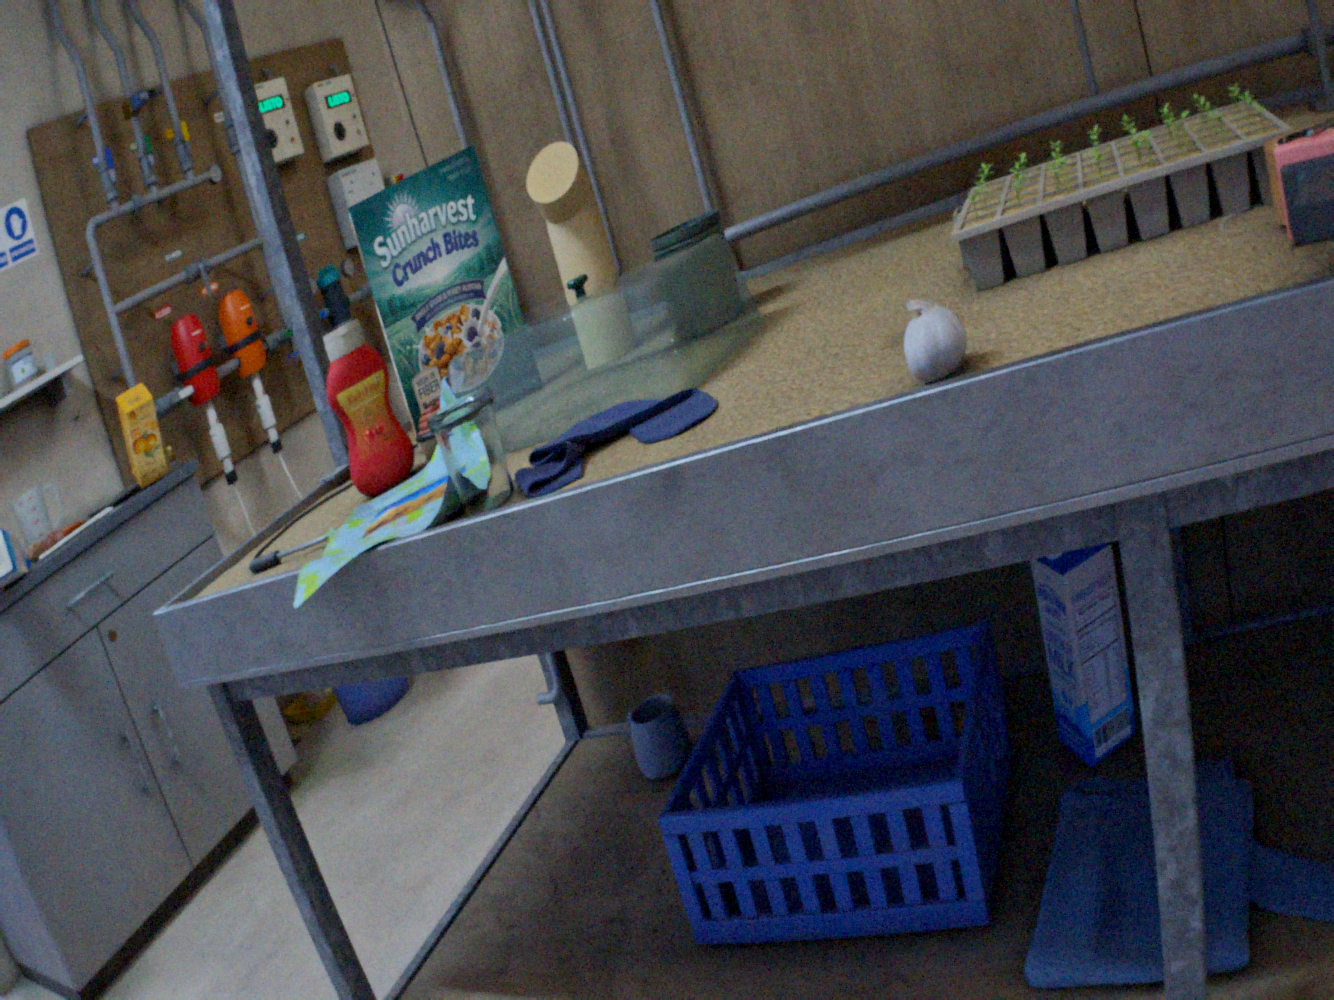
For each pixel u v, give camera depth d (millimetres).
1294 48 1069
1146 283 735
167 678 2516
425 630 973
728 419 893
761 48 1465
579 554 859
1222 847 982
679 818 1211
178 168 3335
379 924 2072
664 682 1916
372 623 1006
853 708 1404
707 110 1533
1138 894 1006
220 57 1394
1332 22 1087
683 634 1862
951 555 754
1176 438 616
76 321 2903
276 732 2827
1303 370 562
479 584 921
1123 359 617
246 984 2036
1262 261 666
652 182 1610
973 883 1073
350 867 2341
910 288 1043
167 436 3192
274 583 1062
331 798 2728
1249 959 861
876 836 1296
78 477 2871
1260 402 582
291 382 3733
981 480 686
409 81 1749
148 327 3163
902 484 713
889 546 733
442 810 2419
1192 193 805
